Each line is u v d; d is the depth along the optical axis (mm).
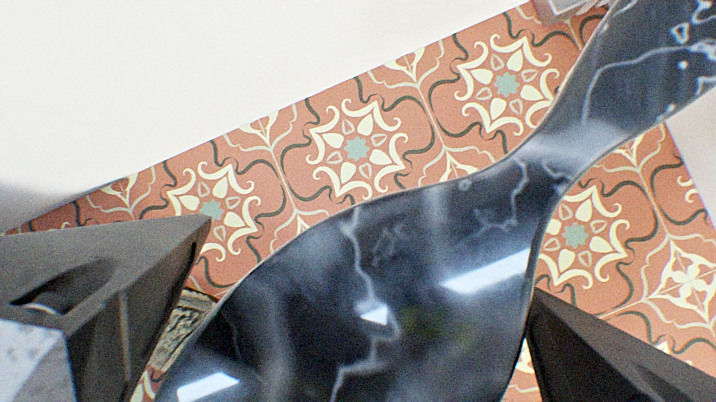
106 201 398
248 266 385
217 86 294
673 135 362
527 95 375
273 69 304
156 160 387
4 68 189
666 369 86
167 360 386
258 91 331
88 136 286
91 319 58
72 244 79
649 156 365
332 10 258
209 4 205
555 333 103
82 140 288
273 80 322
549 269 367
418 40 364
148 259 80
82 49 199
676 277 359
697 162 347
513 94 376
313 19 259
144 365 86
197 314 357
